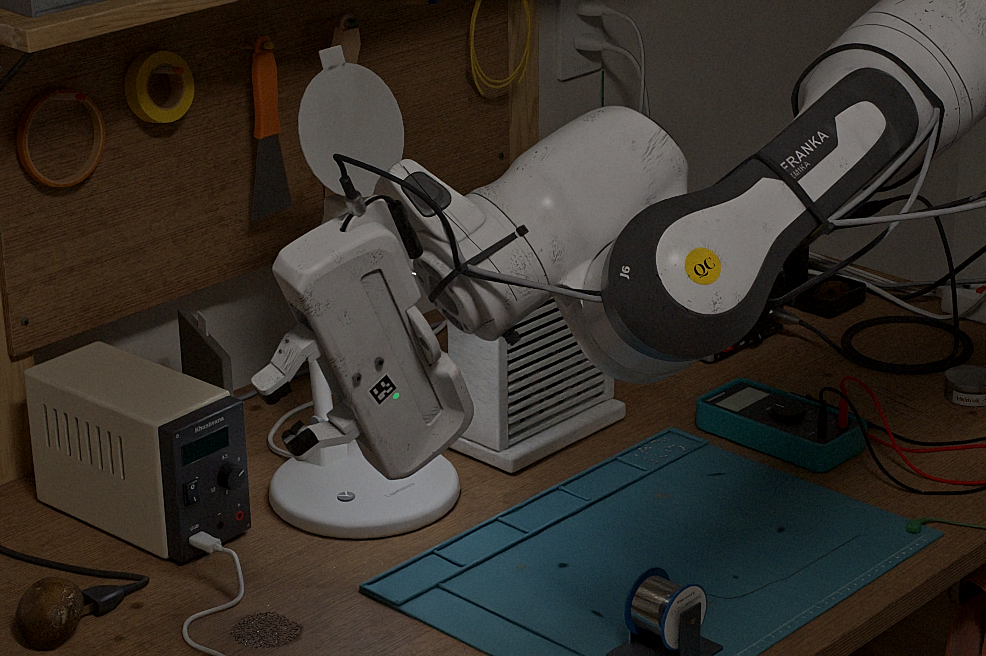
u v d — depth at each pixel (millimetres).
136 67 1908
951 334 2234
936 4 1479
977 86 1477
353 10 2100
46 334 1931
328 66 1774
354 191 1329
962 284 2265
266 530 1864
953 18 1473
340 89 1781
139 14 1701
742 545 1823
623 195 1417
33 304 1911
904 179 1493
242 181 2053
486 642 1686
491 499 1911
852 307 2304
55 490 1887
